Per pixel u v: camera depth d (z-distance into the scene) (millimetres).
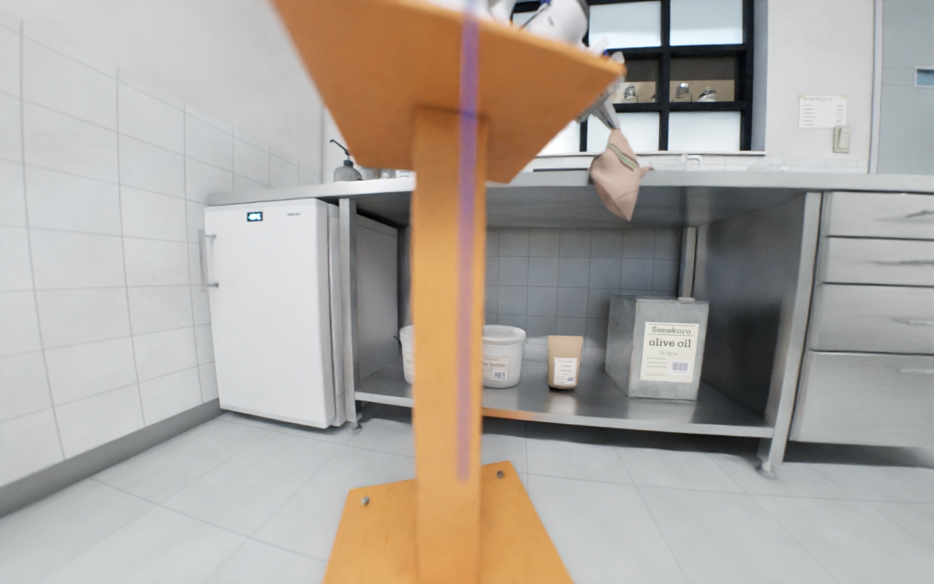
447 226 317
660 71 1089
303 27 190
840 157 926
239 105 868
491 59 226
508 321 1217
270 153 1008
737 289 786
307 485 587
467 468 357
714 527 490
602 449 754
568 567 426
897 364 520
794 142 952
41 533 399
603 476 645
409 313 1222
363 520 496
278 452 692
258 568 399
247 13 854
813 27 896
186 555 404
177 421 725
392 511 521
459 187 317
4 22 391
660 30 1074
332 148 1291
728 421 642
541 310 1187
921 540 421
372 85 260
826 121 922
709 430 631
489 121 326
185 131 717
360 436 792
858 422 545
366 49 214
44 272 476
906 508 493
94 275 553
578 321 1164
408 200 767
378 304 1029
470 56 161
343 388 821
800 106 933
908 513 480
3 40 393
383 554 431
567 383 832
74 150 506
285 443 733
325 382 738
